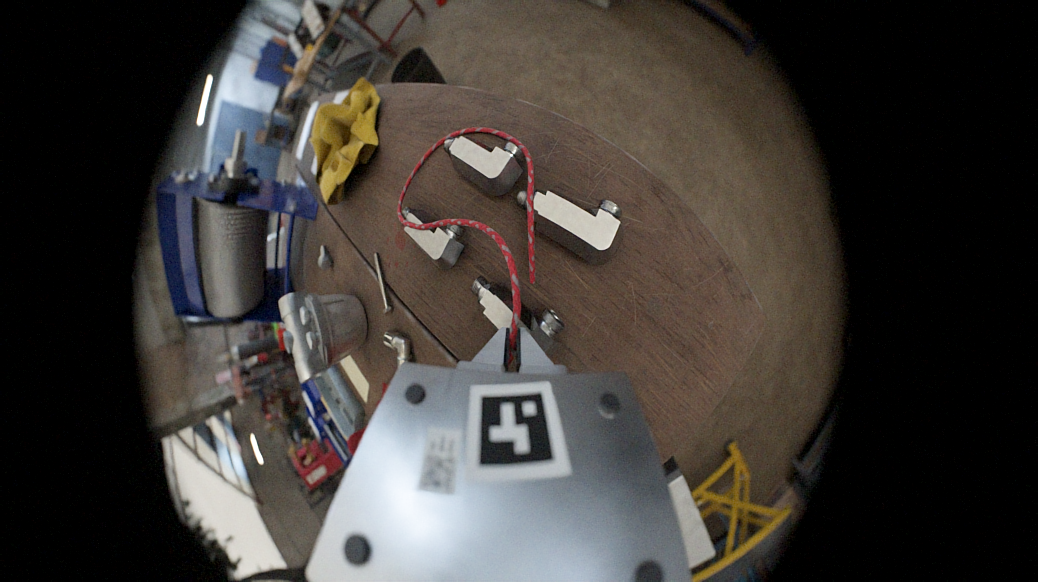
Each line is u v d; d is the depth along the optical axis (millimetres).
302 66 634
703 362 94
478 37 783
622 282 116
